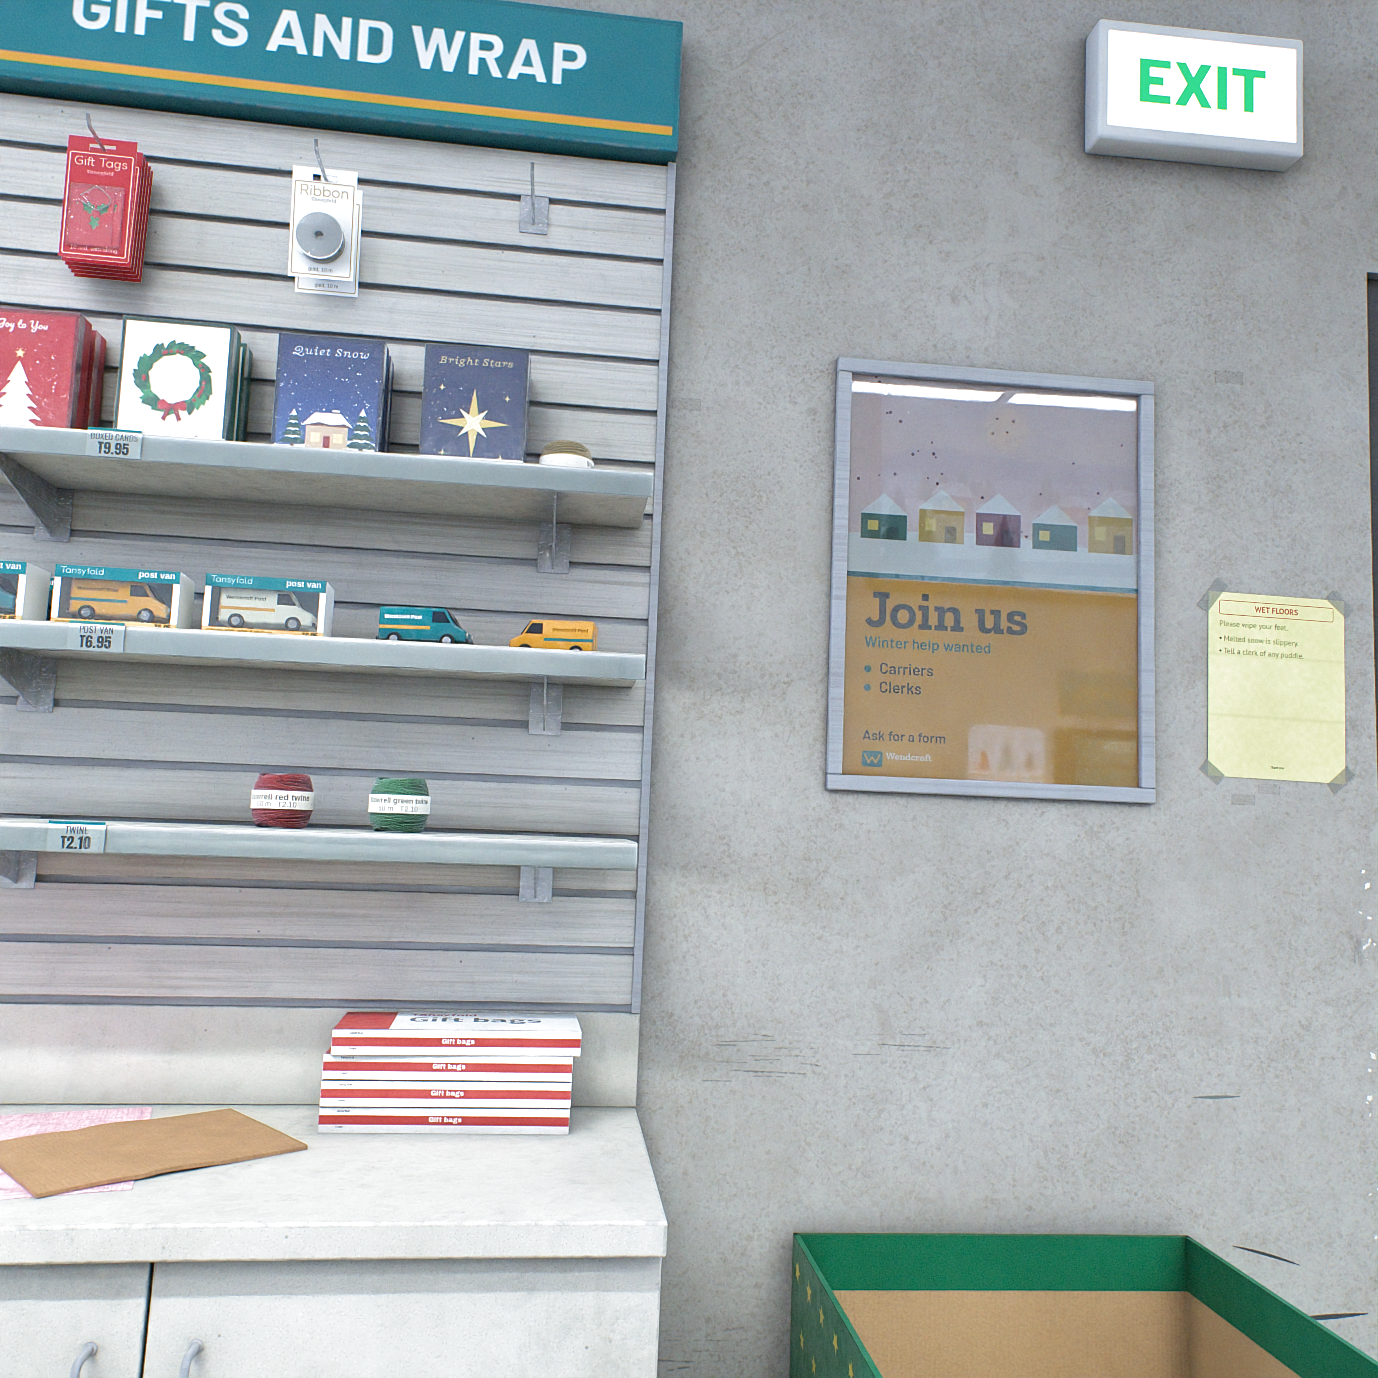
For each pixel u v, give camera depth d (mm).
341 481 1497
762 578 1712
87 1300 1106
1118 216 1840
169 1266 1117
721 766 1676
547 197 1716
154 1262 1118
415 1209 1157
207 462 1400
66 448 1383
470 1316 1143
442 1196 1199
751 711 1689
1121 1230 1672
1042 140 1838
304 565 1619
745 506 1721
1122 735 1750
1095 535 1779
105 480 1540
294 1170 1268
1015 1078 1677
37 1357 1096
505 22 1703
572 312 1701
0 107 1637
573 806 1626
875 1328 1593
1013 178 1826
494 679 1615
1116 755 1746
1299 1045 1731
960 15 1844
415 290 1689
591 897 1617
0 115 1636
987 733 1726
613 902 1619
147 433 1513
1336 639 1805
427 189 1707
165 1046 1533
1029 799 1723
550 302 1711
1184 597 1785
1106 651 1761
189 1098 1530
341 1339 1127
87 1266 1109
